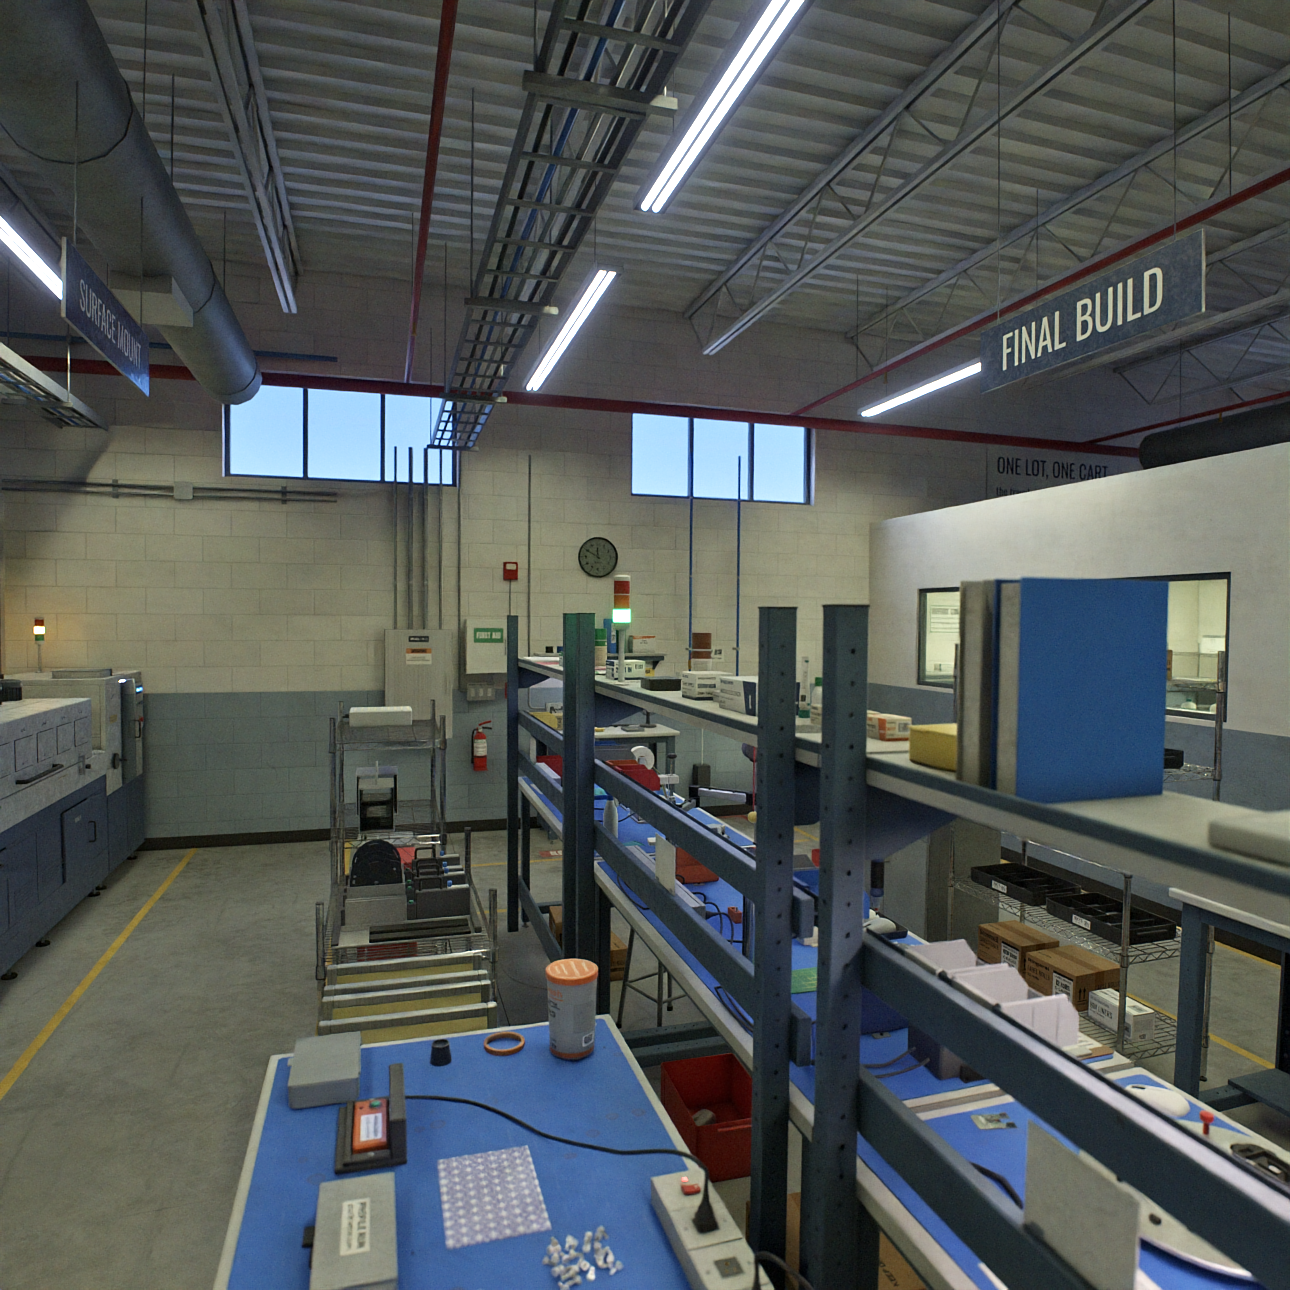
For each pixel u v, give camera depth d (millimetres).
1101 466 9138
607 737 6991
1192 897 2879
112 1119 3006
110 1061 3409
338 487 6887
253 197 4527
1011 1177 1401
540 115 4648
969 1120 1569
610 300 7419
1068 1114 967
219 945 4677
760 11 2485
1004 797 1072
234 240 6192
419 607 7110
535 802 4383
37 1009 3847
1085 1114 942
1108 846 915
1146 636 1160
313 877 5955
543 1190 1407
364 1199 1311
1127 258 6374
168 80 4295
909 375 8408
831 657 1369
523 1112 1636
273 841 6831
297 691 6851
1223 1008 3952
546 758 5072
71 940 4696
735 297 7333
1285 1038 3138
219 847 6698
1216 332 7945
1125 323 2453
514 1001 4043
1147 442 8082
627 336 7551
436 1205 1365
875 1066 1760
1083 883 5757
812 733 1826
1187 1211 815
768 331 7947
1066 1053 1026
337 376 6890
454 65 4270
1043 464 8908
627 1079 1761
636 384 7591
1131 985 4224
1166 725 5140
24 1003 3903
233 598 6686
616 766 3056
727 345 7832
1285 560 4430
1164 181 4809
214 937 4794
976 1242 1116
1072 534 5855
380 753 7058
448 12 2501
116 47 4025
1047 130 4716
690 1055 3355
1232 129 4705
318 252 6507
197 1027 3721
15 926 4106
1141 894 5309
